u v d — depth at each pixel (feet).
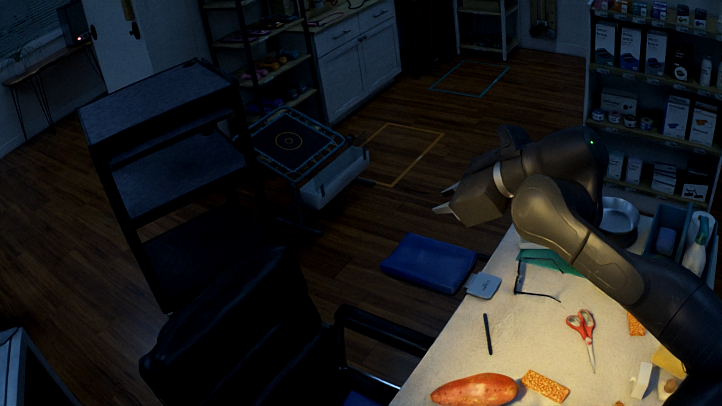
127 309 8.641
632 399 3.500
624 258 2.148
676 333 2.007
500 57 15.773
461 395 3.644
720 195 8.919
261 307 4.227
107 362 7.627
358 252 9.202
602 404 3.536
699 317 1.941
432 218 9.702
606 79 8.952
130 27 9.278
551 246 2.406
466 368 4.082
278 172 9.503
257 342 4.326
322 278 8.776
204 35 10.416
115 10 9.283
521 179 2.842
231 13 10.854
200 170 7.776
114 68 10.435
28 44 15.370
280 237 9.827
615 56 7.882
